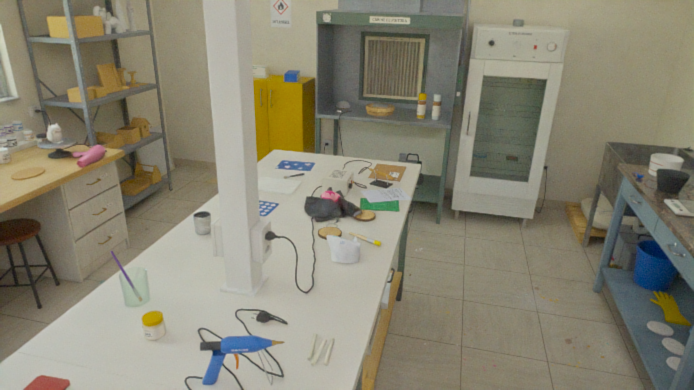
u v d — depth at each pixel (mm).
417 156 4195
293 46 4479
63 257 3108
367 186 2417
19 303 2939
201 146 5121
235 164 1378
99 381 1186
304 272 1666
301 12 4346
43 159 3092
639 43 3799
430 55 4039
